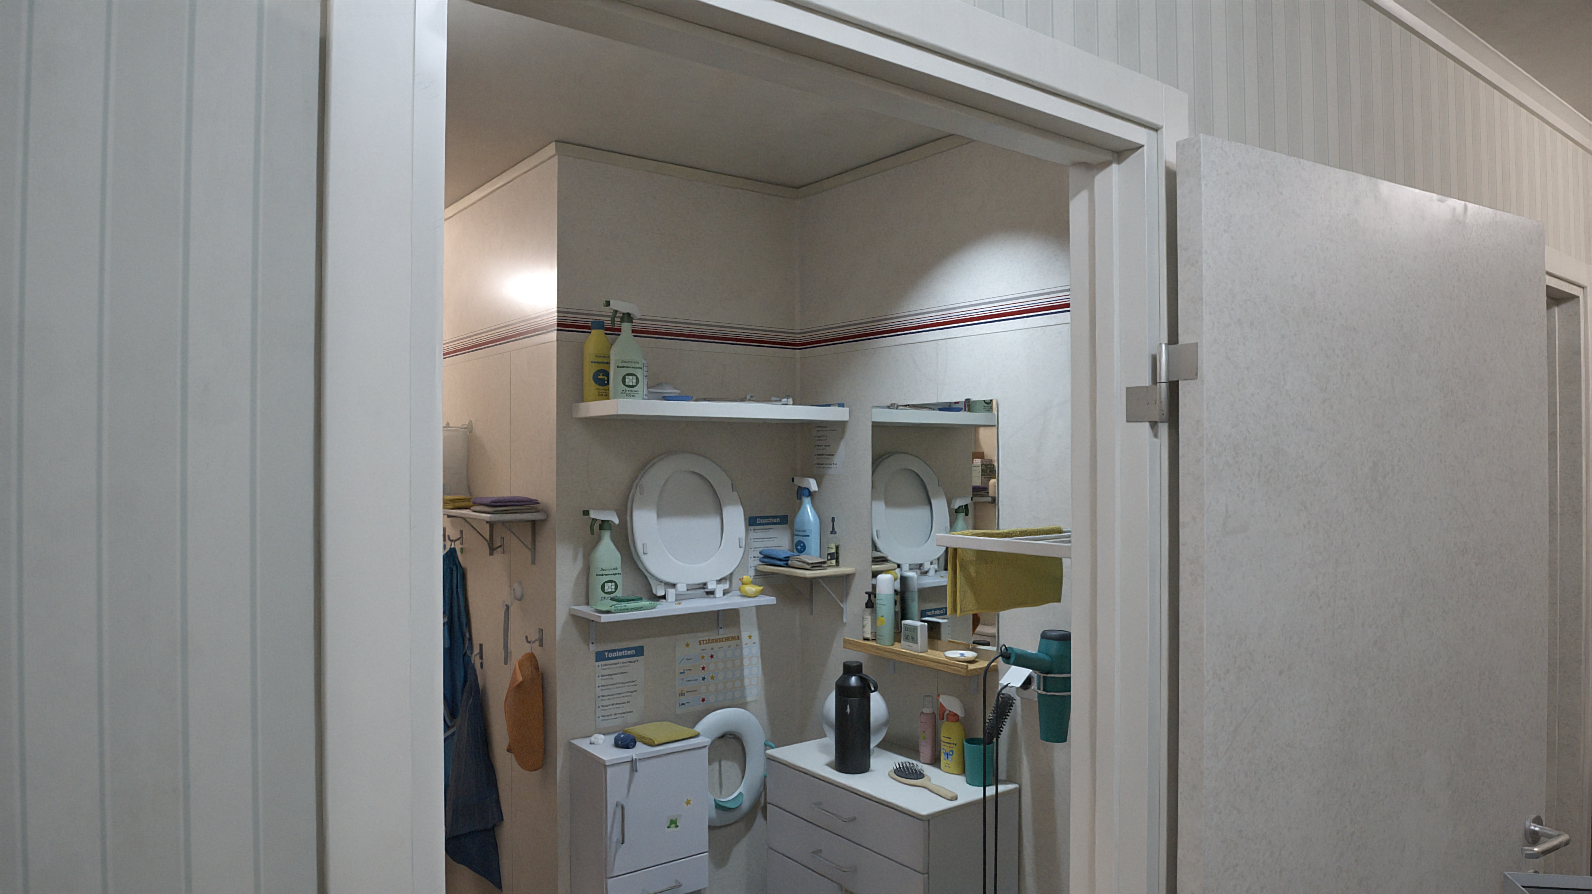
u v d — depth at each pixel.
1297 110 1.539
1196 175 1.230
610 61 2.092
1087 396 1.358
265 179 0.669
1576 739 2.440
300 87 0.682
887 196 2.786
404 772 0.710
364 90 0.696
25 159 0.587
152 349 0.628
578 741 2.621
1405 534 1.435
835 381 2.965
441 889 0.736
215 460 0.650
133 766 0.619
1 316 0.580
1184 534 1.246
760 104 2.355
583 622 2.668
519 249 2.837
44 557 0.592
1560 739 2.468
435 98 0.738
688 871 2.607
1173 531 1.296
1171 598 1.292
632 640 2.756
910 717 2.703
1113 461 1.311
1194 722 1.230
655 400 2.511
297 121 0.681
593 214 2.695
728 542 2.850
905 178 2.729
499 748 2.948
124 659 0.617
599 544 2.637
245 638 0.659
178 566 0.636
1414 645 1.446
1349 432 1.368
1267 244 1.284
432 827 0.733
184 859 0.635
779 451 3.064
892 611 2.691
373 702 0.698
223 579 0.652
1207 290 1.225
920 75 1.054
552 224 2.655
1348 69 1.653
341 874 0.683
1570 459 2.460
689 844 2.609
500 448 2.943
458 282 3.252
